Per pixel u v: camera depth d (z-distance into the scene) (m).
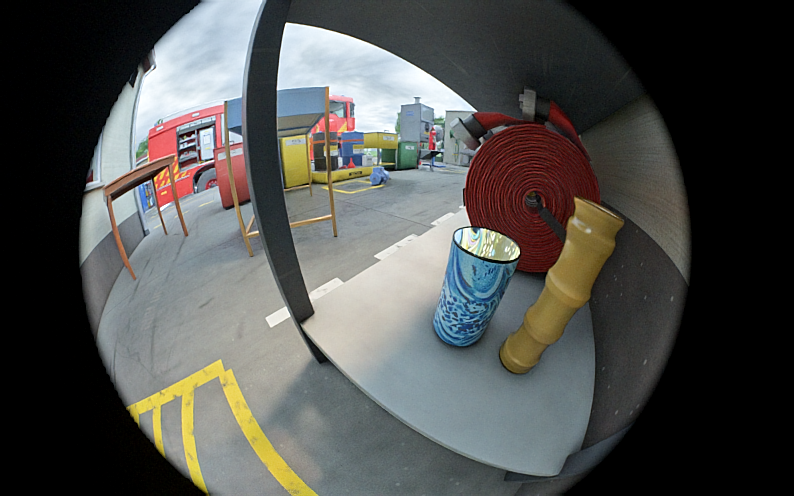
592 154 0.407
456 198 1.734
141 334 0.218
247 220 1.259
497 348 0.242
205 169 3.671
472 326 0.221
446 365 0.229
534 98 0.227
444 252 0.506
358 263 0.774
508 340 0.223
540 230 0.346
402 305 0.340
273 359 0.375
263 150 0.169
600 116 0.181
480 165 0.387
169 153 2.184
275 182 0.196
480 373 0.209
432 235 0.597
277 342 0.424
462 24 0.129
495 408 0.156
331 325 0.295
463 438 0.129
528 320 0.181
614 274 0.215
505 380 0.190
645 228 0.102
